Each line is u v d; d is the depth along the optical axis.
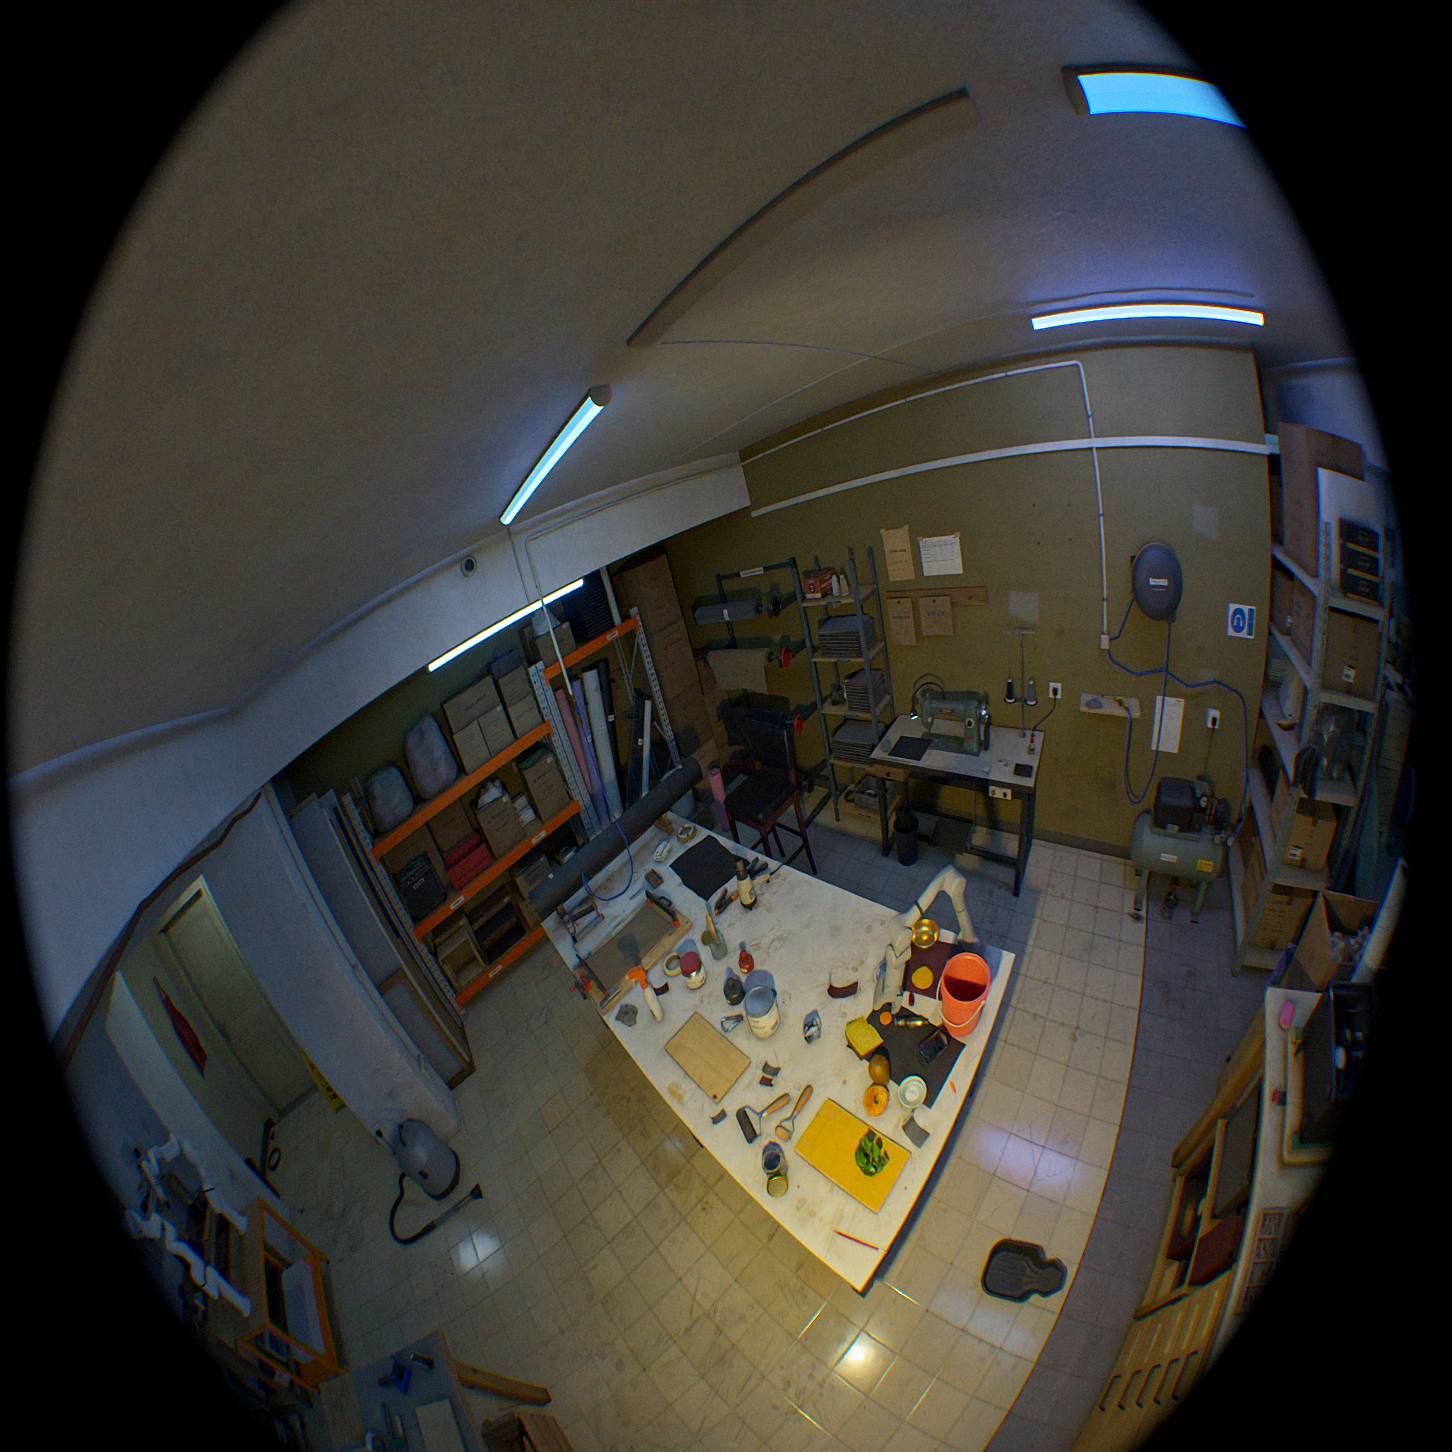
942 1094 1.060
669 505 3.061
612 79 0.204
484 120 0.188
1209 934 1.224
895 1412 0.577
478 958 3.266
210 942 1.819
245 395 0.246
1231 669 1.146
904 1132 1.017
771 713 3.781
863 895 2.991
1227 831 1.299
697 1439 0.663
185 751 0.777
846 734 3.445
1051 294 0.837
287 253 0.154
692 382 1.312
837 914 1.870
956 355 1.705
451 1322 1.052
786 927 1.922
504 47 0.123
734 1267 1.341
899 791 3.488
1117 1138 0.955
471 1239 1.522
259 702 1.402
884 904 2.845
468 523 1.698
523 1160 1.986
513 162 0.258
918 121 0.277
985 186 0.402
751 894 2.074
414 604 1.991
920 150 0.347
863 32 0.162
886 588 2.961
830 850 3.513
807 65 0.218
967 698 2.759
